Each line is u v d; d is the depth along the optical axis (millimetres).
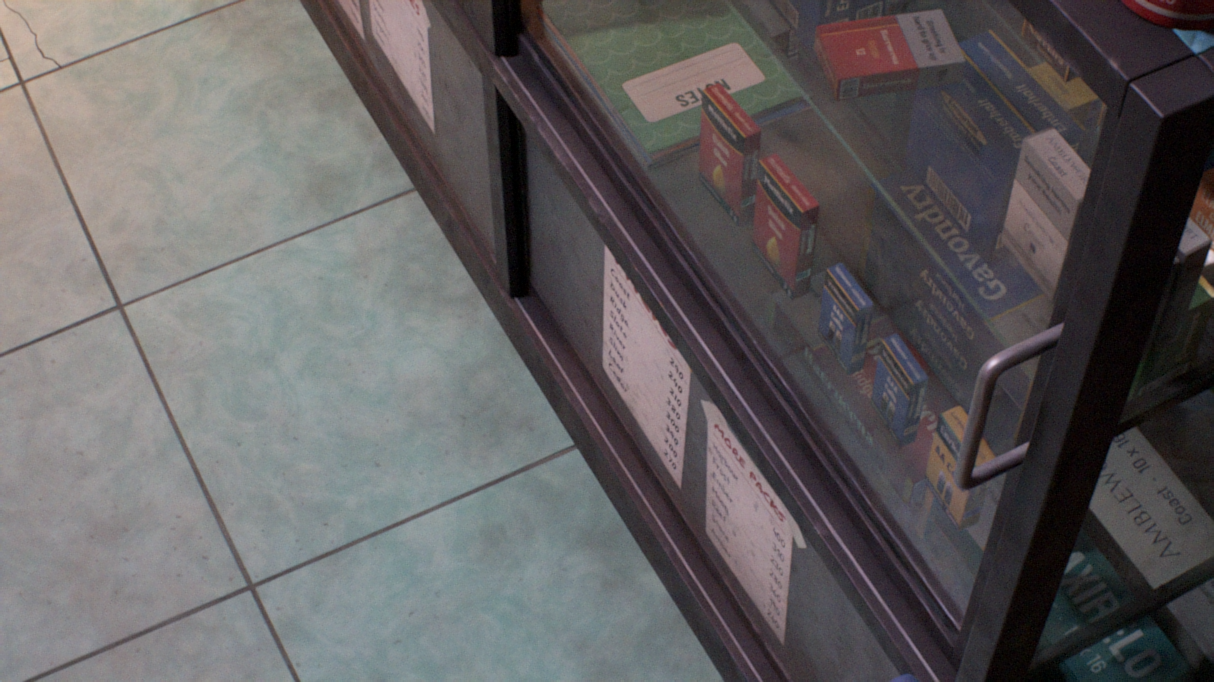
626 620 1886
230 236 2183
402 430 2022
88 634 1873
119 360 2078
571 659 1860
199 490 1977
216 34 2384
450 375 2065
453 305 2122
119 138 2278
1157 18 838
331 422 2028
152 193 2224
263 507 1964
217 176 2239
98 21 2402
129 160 2256
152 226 2193
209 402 2044
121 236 2185
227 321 2109
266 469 1992
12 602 1893
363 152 2260
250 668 1852
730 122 1498
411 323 2107
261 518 1956
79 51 2369
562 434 2019
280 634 1875
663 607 1894
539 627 1881
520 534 1946
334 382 2059
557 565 1924
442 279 2144
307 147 2265
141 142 2273
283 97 2315
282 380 2061
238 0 2423
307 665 1855
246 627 1880
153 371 2069
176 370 2069
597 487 1979
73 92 2326
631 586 1909
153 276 2149
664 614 1890
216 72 2343
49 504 1965
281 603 1896
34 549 1932
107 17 2406
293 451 2006
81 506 1964
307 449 2008
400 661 1858
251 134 2279
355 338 2095
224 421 2029
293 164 2249
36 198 2221
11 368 2071
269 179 2235
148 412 2036
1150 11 837
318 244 2175
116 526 1950
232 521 1954
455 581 1913
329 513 1960
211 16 2404
